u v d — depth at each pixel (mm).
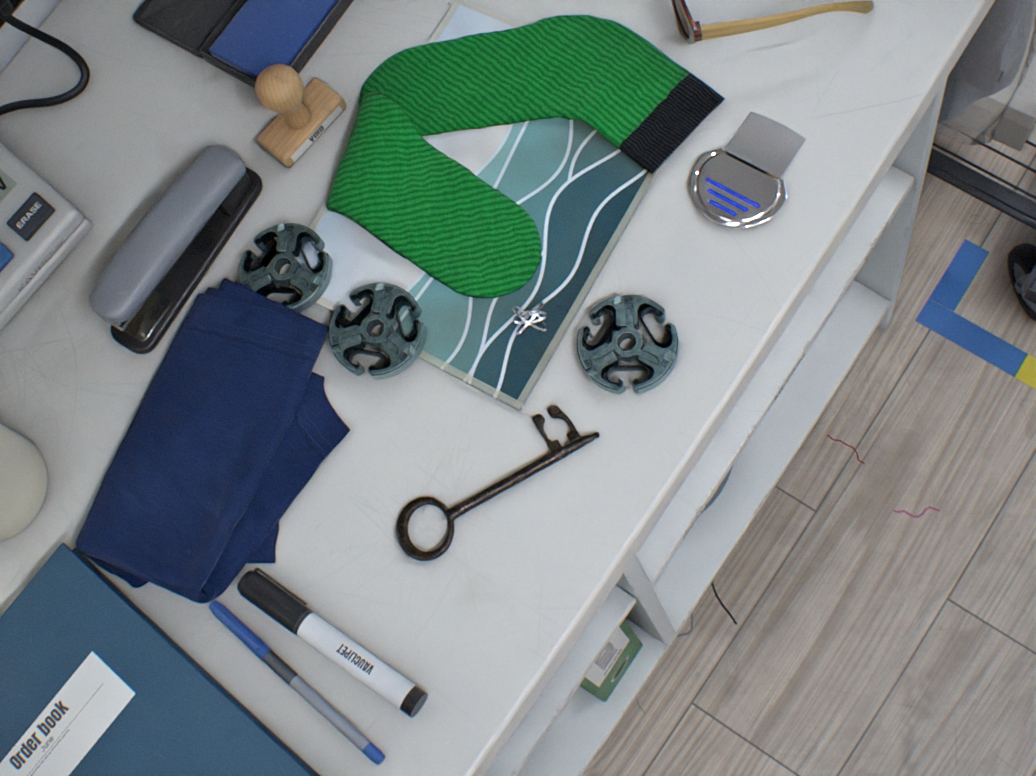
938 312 1758
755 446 1622
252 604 869
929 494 1672
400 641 842
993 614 1600
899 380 1735
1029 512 1638
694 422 860
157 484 896
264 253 967
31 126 1050
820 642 1629
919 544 1650
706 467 1274
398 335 918
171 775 815
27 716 847
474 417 890
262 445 894
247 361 918
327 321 937
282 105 936
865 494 1688
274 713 839
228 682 852
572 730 1534
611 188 930
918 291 1775
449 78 983
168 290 961
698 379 871
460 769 804
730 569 1685
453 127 967
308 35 1015
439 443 888
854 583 1648
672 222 916
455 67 986
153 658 847
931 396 1719
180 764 817
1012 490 1653
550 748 1531
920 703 1578
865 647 1616
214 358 925
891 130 911
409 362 902
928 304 1765
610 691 1526
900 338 1756
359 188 949
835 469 1707
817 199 902
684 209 918
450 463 881
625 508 848
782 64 946
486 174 952
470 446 883
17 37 1079
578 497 856
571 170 941
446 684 826
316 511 885
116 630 858
